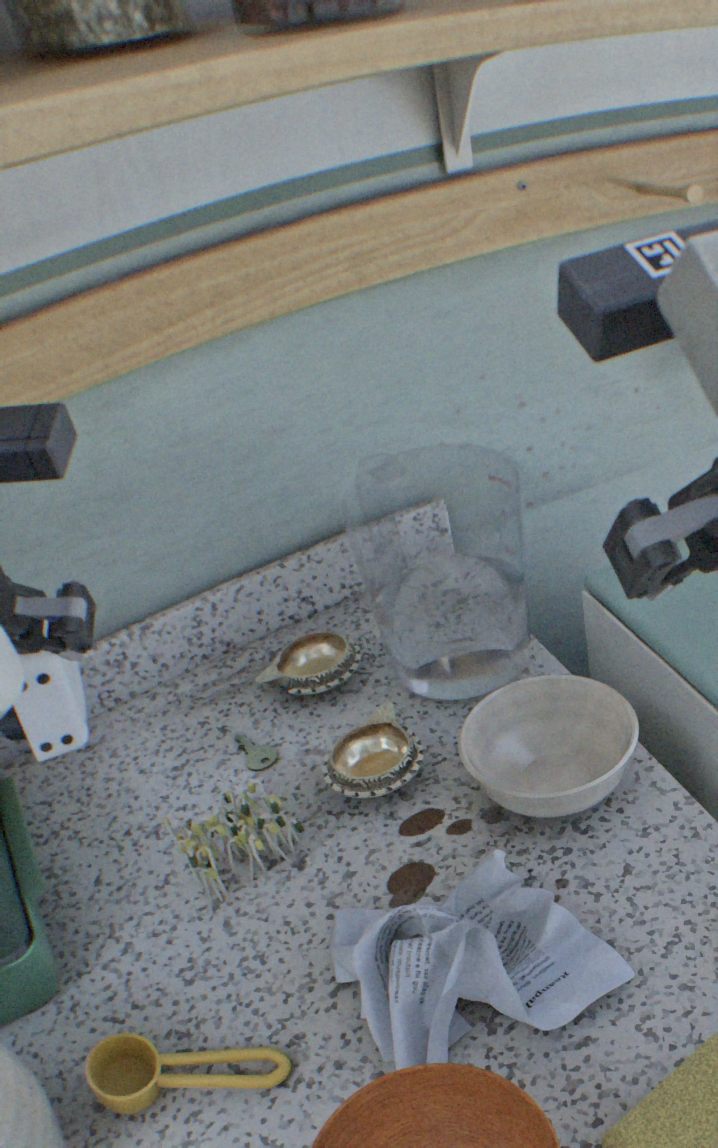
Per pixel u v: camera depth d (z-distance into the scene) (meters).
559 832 0.669
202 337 0.612
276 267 0.607
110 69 0.380
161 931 0.630
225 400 0.670
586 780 0.686
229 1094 0.560
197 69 0.368
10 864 0.595
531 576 0.941
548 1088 0.560
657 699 0.779
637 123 0.684
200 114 0.382
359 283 0.648
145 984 0.605
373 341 0.704
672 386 0.881
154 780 0.712
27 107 0.344
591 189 0.688
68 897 0.649
